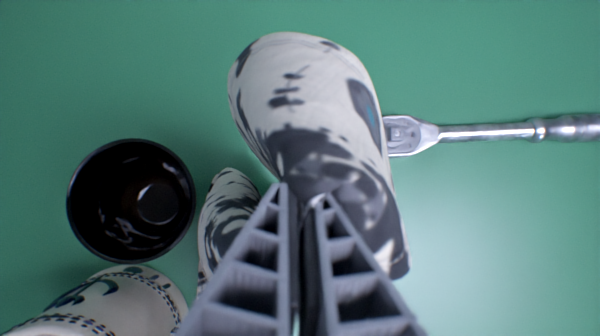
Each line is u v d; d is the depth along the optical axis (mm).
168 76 414
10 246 385
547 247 436
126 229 356
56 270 387
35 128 397
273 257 81
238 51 423
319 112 125
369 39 439
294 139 112
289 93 134
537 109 450
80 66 407
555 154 447
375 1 443
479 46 450
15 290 382
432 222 426
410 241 422
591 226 443
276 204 98
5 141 393
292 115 123
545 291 431
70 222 297
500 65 450
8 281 382
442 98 440
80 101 403
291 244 81
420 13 447
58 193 393
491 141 441
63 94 402
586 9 467
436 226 426
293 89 136
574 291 434
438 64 443
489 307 424
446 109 440
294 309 71
